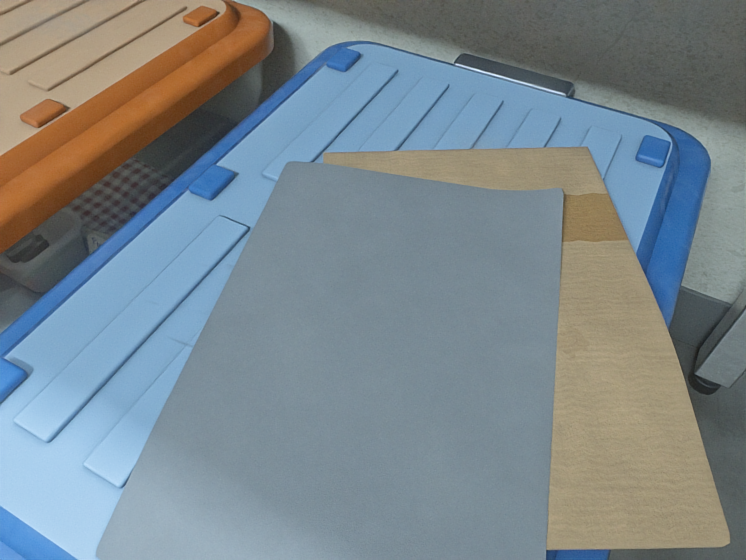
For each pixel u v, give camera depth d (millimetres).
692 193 481
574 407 334
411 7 630
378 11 653
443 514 293
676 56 534
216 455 315
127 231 451
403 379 341
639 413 335
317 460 310
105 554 287
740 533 600
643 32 534
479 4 592
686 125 571
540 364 348
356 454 312
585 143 489
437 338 359
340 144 494
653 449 326
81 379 346
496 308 373
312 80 555
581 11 548
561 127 510
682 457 326
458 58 600
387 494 299
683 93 552
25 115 506
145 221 457
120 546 289
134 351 361
